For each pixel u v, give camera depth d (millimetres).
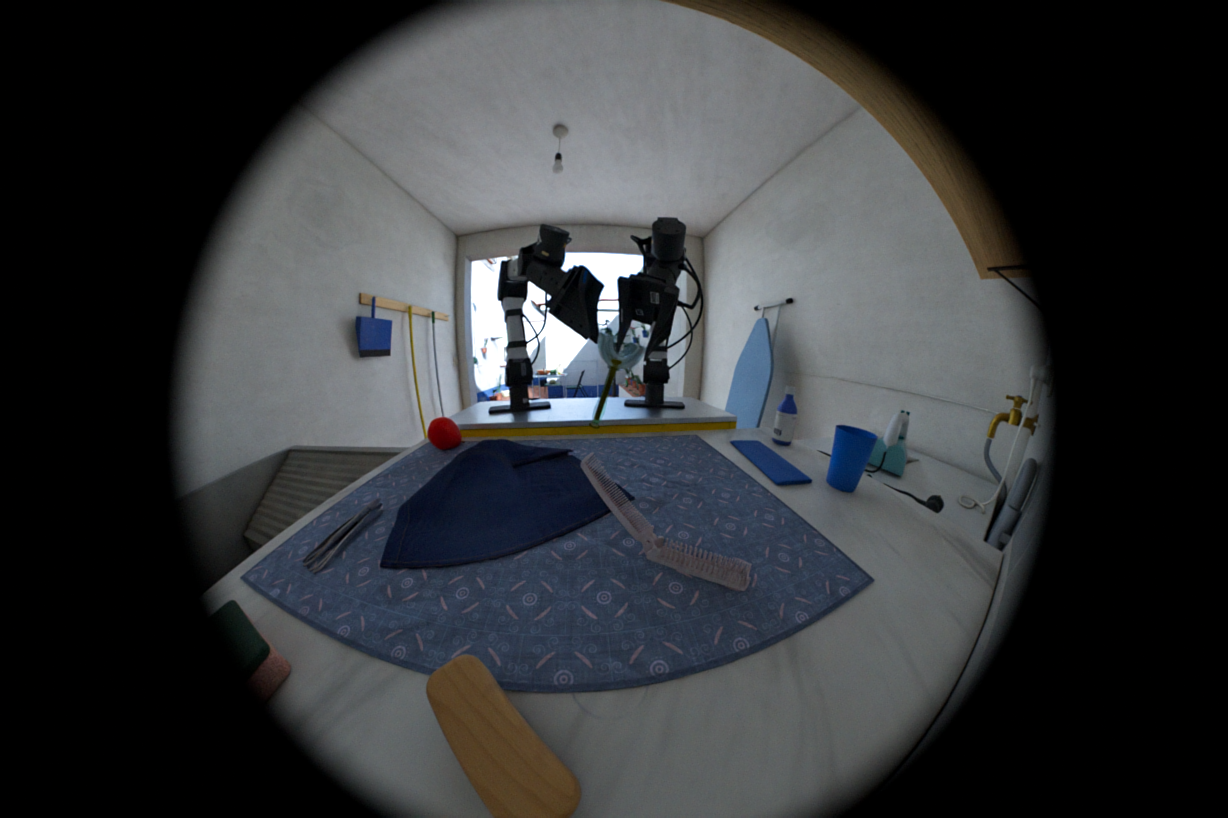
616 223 1721
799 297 956
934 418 376
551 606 149
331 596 97
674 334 2897
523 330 621
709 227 1643
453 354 1844
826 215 640
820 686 67
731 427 626
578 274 338
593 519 255
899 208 317
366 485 270
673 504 285
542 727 69
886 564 130
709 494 303
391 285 975
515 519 245
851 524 200
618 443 499
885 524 181
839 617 106
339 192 423
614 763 53
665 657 111
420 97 314
